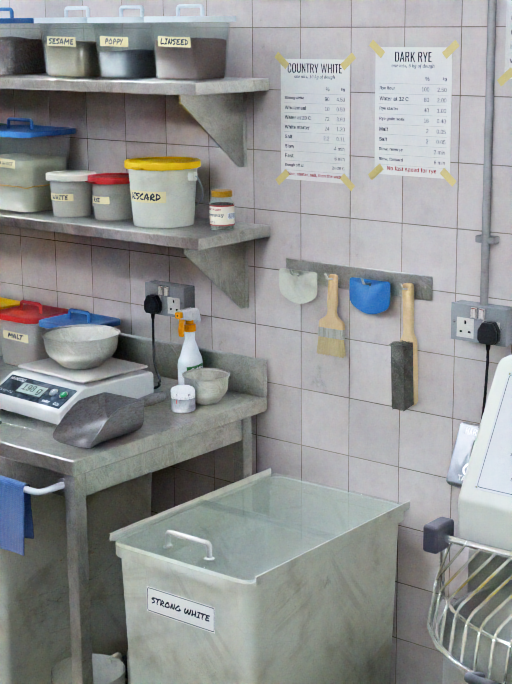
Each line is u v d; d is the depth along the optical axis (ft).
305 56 11.305
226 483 12.714
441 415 11.092
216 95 11.511
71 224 12.055
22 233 13.867
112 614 12.663
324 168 11.378
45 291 13.805
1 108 13.733
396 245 11.074
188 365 12.165
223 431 11.890
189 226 11.808
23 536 10.639
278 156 11.662
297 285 11.673
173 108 12.306
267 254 11.927
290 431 12.118
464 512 7.976
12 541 10.732
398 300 11.156
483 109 10.367
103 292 13.286
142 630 10.500
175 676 10.379
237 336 12.310
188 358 12.170
